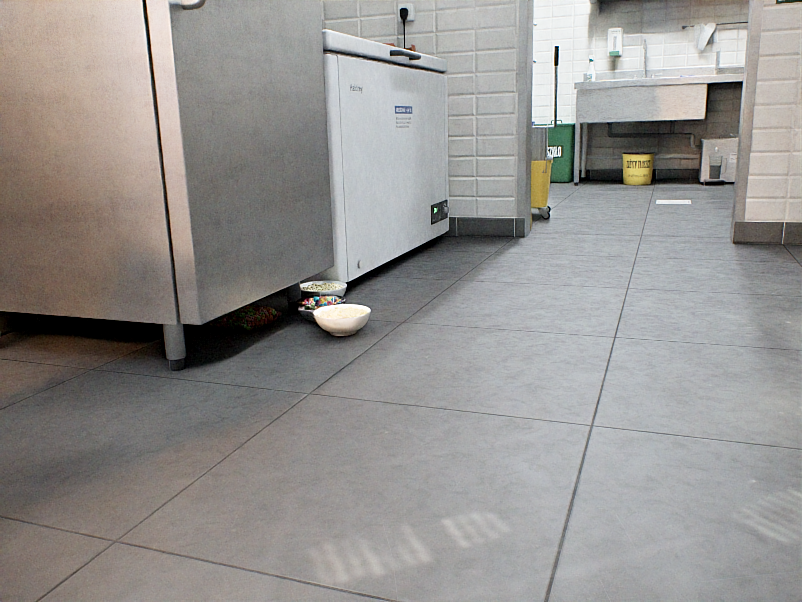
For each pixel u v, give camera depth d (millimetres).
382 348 1868
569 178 6674
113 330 2121
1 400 1583
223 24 1649
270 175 1881
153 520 1073
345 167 2392
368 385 1604
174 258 1614
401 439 1323
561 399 1489
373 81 2573
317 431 1369
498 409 1447
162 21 1482
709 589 877
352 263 2491
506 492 1122
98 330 2126
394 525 1039
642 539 985
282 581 918
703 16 6253
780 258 2869
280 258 1955
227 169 1697
